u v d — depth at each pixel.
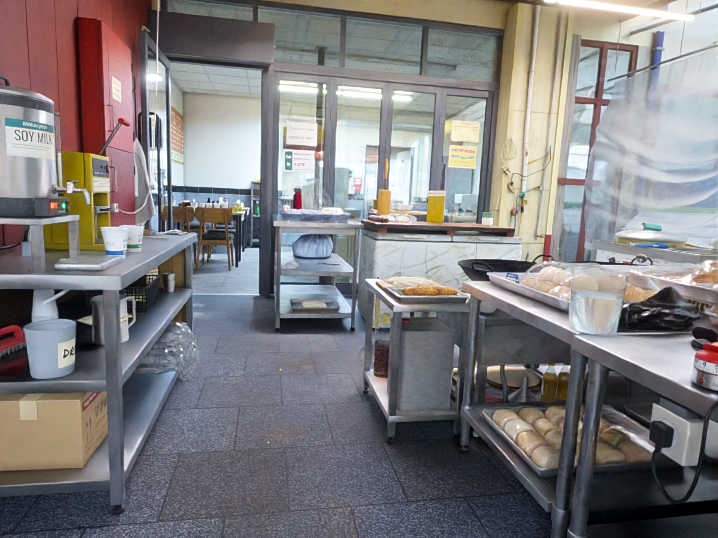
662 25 4.701
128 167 3.134
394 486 1.711
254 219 9.227
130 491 1.615
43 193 1.404
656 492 1.418
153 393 2.110
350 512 1.559
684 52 5.242
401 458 1.898
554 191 4.952
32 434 1.488
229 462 1.815
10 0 1.931
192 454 1.858
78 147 2.647
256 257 7.630
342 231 3.546
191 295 2.819
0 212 1.325
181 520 1.485
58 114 1.466
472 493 1.690
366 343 2.466
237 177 9.055
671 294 1.321
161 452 1.862
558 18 4.692
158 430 2.031
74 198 1.828
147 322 2.062
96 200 2.024
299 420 2.179
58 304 2.300
